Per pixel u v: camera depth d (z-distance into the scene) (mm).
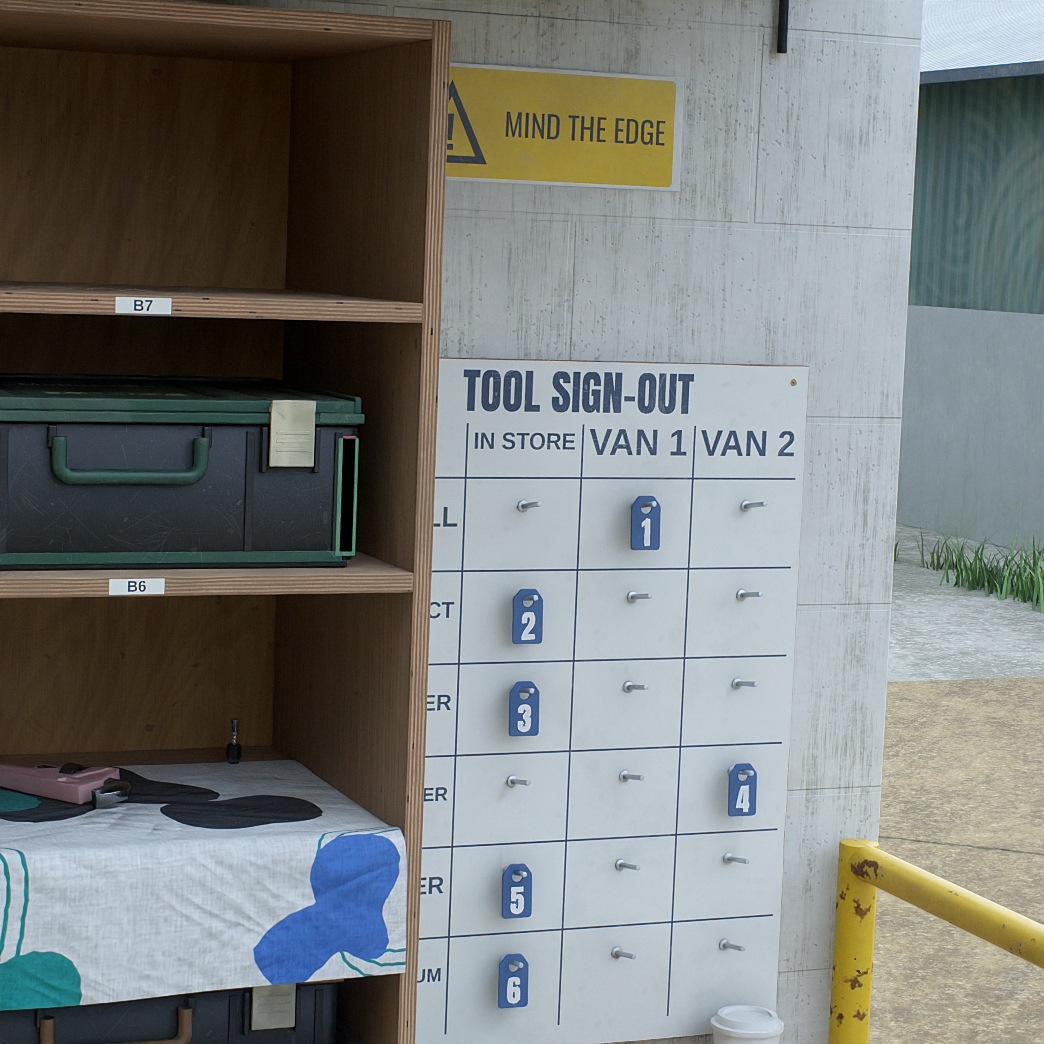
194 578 2313
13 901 2277
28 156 2659
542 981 2977
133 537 2331
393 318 2355
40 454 2291
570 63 2882
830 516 3070
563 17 2872
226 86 2727
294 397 2423
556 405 2901
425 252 2359
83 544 2315
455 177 2843
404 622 2416
